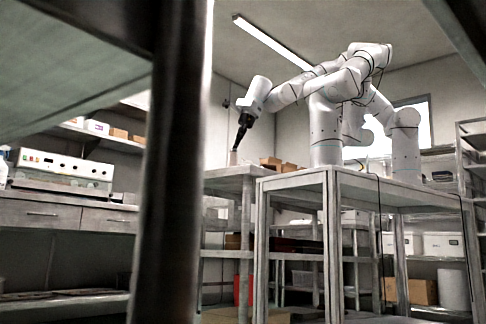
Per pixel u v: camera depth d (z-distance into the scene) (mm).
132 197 3093
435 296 3608
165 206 227
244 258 1617
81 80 311
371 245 2537
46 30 244
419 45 3930
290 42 3931
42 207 2452
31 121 417
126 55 268
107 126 3206
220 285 4274
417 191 1578
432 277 3799
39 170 2785
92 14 244
